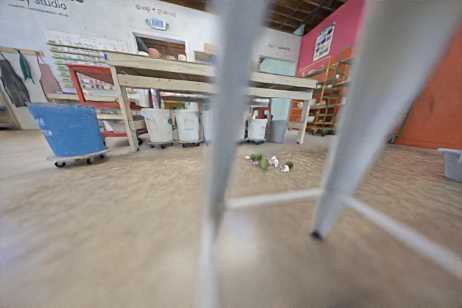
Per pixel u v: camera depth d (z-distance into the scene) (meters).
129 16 2.649
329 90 2.891
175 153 1.253
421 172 0.922
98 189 0.623
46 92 2.627
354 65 0.199
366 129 0.240
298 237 0.394
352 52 2.550
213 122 0.135
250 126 1.710
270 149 1.502
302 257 0.338
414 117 1.844
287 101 4.453
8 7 2.207
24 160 0.979
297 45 3.820
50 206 0.502
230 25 0.147
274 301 0.255
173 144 1.650
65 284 0.273
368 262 0.329
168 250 0.347
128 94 3.049
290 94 1.548
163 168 0.889
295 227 0.430
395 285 0.284
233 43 0.155
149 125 1.310
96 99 2.608
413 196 0.624
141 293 0.262
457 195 0.641
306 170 0.911
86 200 0.541
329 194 0.330
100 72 1.213
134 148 1.250
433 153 1.488
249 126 1.732
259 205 0.535
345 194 0.291
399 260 0.336
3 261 0.313
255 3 0.145
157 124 1.314
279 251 0.351
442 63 1.608
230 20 0.145
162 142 1.364
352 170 0.274
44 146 1.405
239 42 0.156
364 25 0.179
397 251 0.359
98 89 2.829
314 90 2.925
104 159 1.041
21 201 0.526
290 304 0.252
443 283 0.290
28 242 0.360
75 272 0.295
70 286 0.270
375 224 0.450
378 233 0.415
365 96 0.227
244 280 0.287
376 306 0.252
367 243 0.380
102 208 0.497
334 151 0.273
